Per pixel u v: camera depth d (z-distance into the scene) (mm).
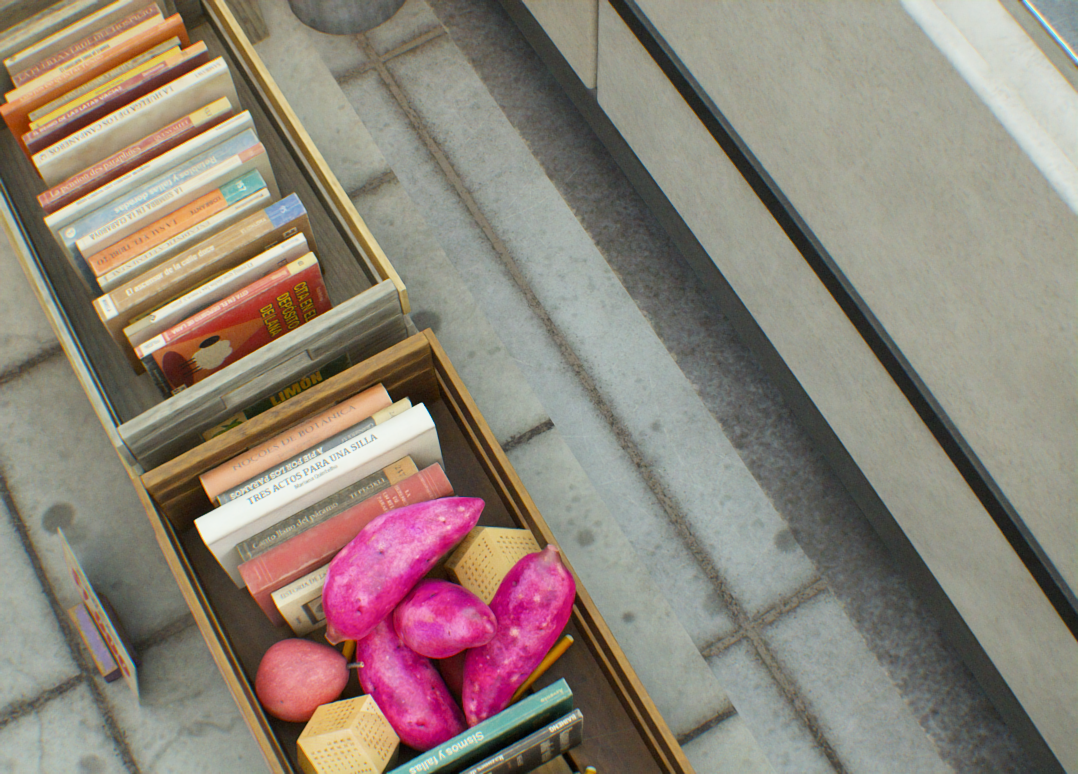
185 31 1578
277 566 1319
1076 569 1125
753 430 1774
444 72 1992
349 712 1314
